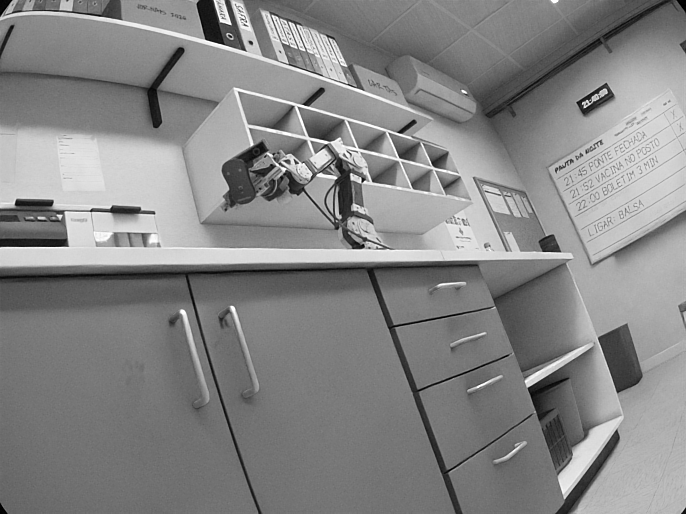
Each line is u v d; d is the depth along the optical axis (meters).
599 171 3.813
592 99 3.785
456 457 1.062
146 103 1.711
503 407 1.286
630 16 3.323
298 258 0.967
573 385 2.222
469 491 1.041
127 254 0.714
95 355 0.633
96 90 1.566
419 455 0.985
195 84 1.806
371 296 1.106
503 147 4.366
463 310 1.353
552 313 2.304
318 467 0.807
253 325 0.852
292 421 0.816
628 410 2.545
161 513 0.591
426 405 1.071
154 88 1.709
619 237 3.714
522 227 3.733
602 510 1.275
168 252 0.768
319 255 1.012
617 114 3.686
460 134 3.722
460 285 1.328
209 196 1.622
